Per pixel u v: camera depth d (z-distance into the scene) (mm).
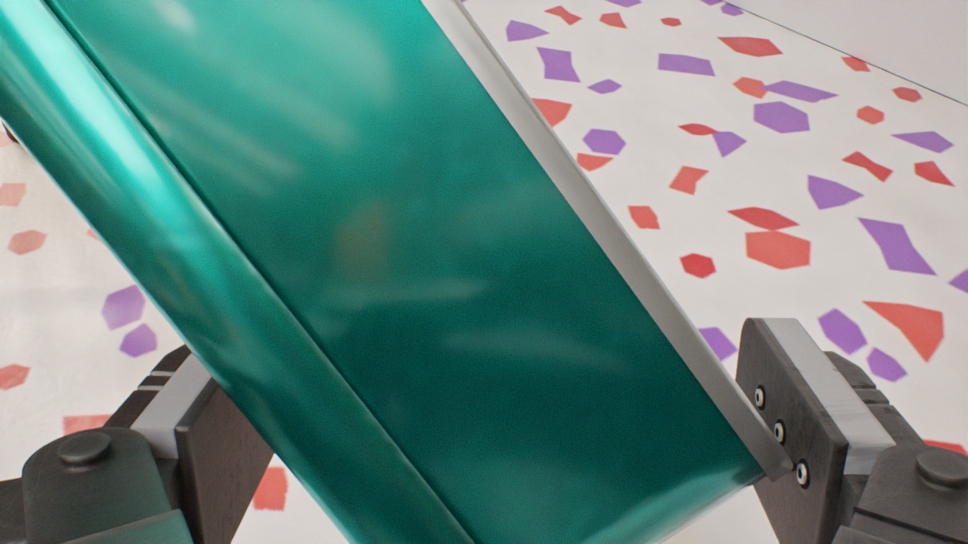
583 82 522
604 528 98
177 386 101
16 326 363
